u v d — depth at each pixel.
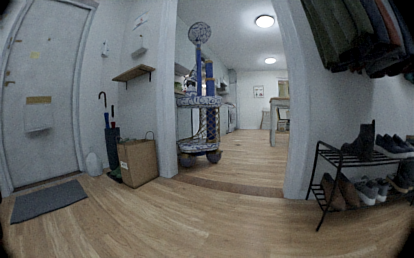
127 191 0.859
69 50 0.817
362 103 0.427
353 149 0.384
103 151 1.268
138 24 1.170
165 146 1.120
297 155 0.668
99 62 1.120
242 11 1.710
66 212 0.447
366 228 0.194
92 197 0.689
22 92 0.421
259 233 0.478
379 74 0.257
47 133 0.733
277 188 0.854
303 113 0.631
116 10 1.095
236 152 1.943
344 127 0.516
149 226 0.542
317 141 0.612
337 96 0.520
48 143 0.742
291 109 0.726
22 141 0.457
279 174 1.085
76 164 1.034
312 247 0.298
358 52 0.238
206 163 1.524
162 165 1.149
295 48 0.591
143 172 0.987
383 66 0.172
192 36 1.207
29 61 0.411
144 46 1.071
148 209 0.683
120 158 0.920
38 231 0.190
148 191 0.893
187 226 0.566
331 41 0.359
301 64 0.594
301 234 0.395
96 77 1.125
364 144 0.296
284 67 4.204
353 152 0.378
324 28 0.373
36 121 0.611
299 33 0.564
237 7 1.619
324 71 0.539
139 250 0.380
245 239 0.457
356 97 0.448
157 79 1.064
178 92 1.596
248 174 1.164
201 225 0.574
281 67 4.253
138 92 1.218
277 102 2.061
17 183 0.332
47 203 0.420
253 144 2.431
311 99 0.607
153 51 1.086
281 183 0.919
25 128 0.493
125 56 1.301
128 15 1.273
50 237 0.218
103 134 1.272
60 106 0.859
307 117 0.617
